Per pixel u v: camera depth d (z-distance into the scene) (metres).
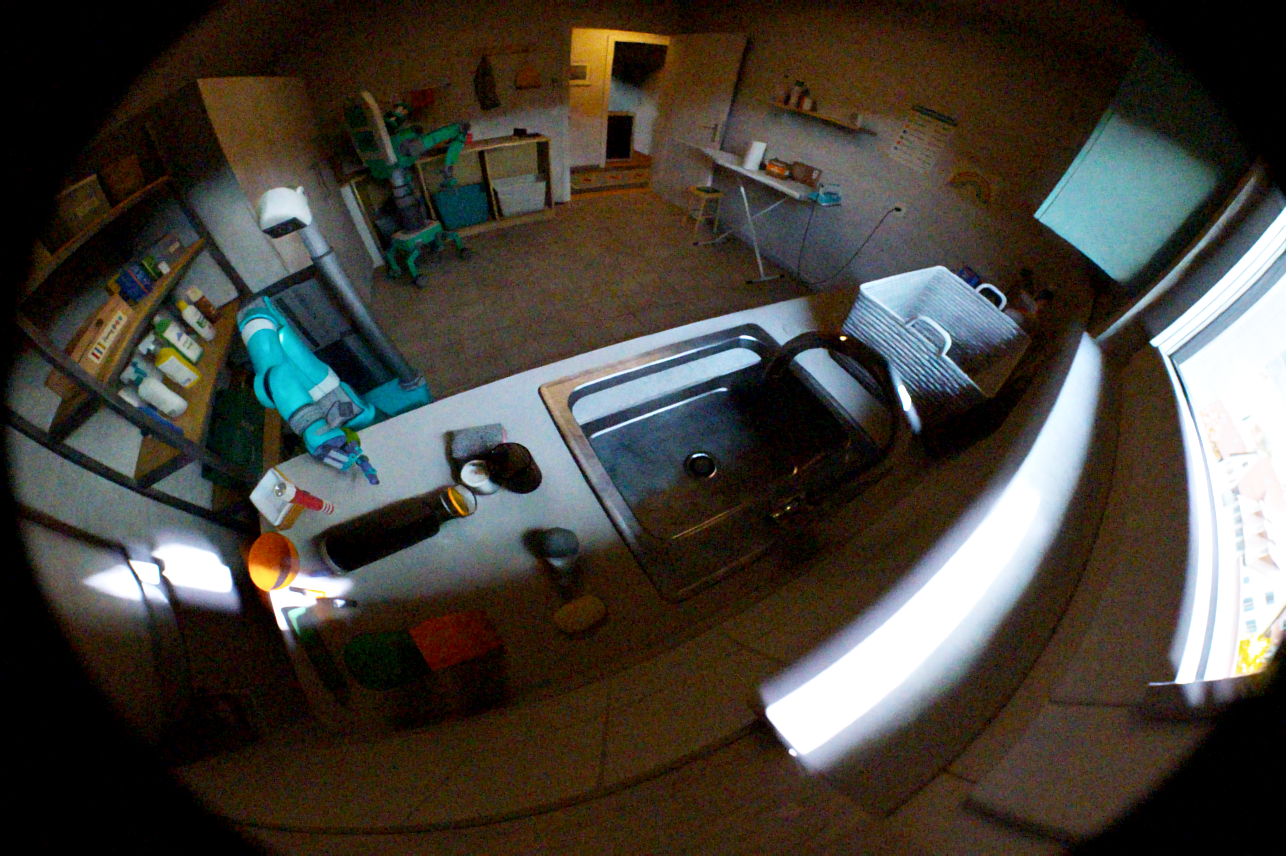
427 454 0.557
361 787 0.095
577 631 0.420
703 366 0.801
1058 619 0.143
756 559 0.523
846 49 1.108
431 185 2.255
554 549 0.449
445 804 0.089
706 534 0.541
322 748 0.180
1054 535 0.184
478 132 2.040
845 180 1.805
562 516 0.533
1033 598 0.153
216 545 0.593
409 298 2.042
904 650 0.137
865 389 0.773
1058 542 0.180
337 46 0.739
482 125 1.997
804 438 0.823
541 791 0.108
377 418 0.735
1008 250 1.226
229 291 0.768
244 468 0.696
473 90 1.665
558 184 2.904
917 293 0.877
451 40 1.168
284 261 0.868
